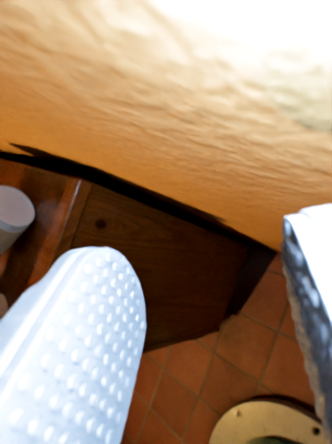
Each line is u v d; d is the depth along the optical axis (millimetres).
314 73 58
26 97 147
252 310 938
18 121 220
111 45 73
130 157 215
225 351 964
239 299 978
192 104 92
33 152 427
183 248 598
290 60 57
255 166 133
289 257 51
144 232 483
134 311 73
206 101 87
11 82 130
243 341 932
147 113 113
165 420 1050
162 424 1054
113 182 475
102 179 490
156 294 562
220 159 142
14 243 425
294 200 172
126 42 70
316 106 69
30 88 130
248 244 1006
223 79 72
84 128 172
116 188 591
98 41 73
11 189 382
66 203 344
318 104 68
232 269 855
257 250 978
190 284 665
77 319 51
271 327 885
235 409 851
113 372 59
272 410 784
